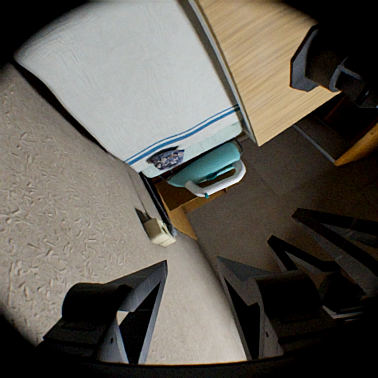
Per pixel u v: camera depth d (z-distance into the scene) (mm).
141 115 435
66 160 336
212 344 485
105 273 260
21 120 259
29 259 161
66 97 327
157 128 488
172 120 486
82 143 459
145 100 406
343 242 109
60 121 399
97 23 250
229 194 1975
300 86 464
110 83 343
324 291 163
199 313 556
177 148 587
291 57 380
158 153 569
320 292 168
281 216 1778
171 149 579
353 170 1798
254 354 73
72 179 321
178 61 361
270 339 53
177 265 655
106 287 69
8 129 221
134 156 537
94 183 400
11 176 192
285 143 2084
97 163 485
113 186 502
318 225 124
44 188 238
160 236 534
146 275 102
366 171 1762
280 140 2112
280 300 60
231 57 331
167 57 345
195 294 649
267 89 440
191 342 374
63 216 245
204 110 503
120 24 265
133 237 433
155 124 474
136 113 424
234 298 102
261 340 62
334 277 167
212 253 1771
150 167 612
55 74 284
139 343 83
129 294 77
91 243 271
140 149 525
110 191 462
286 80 438
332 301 155
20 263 149
